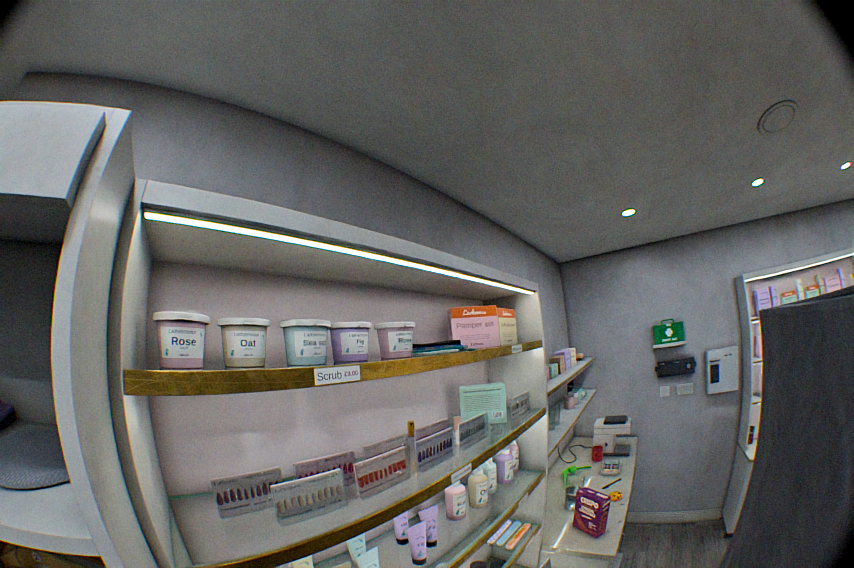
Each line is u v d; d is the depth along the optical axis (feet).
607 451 5.051
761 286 3.450
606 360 6.546
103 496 0.283
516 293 3.446
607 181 3.266
